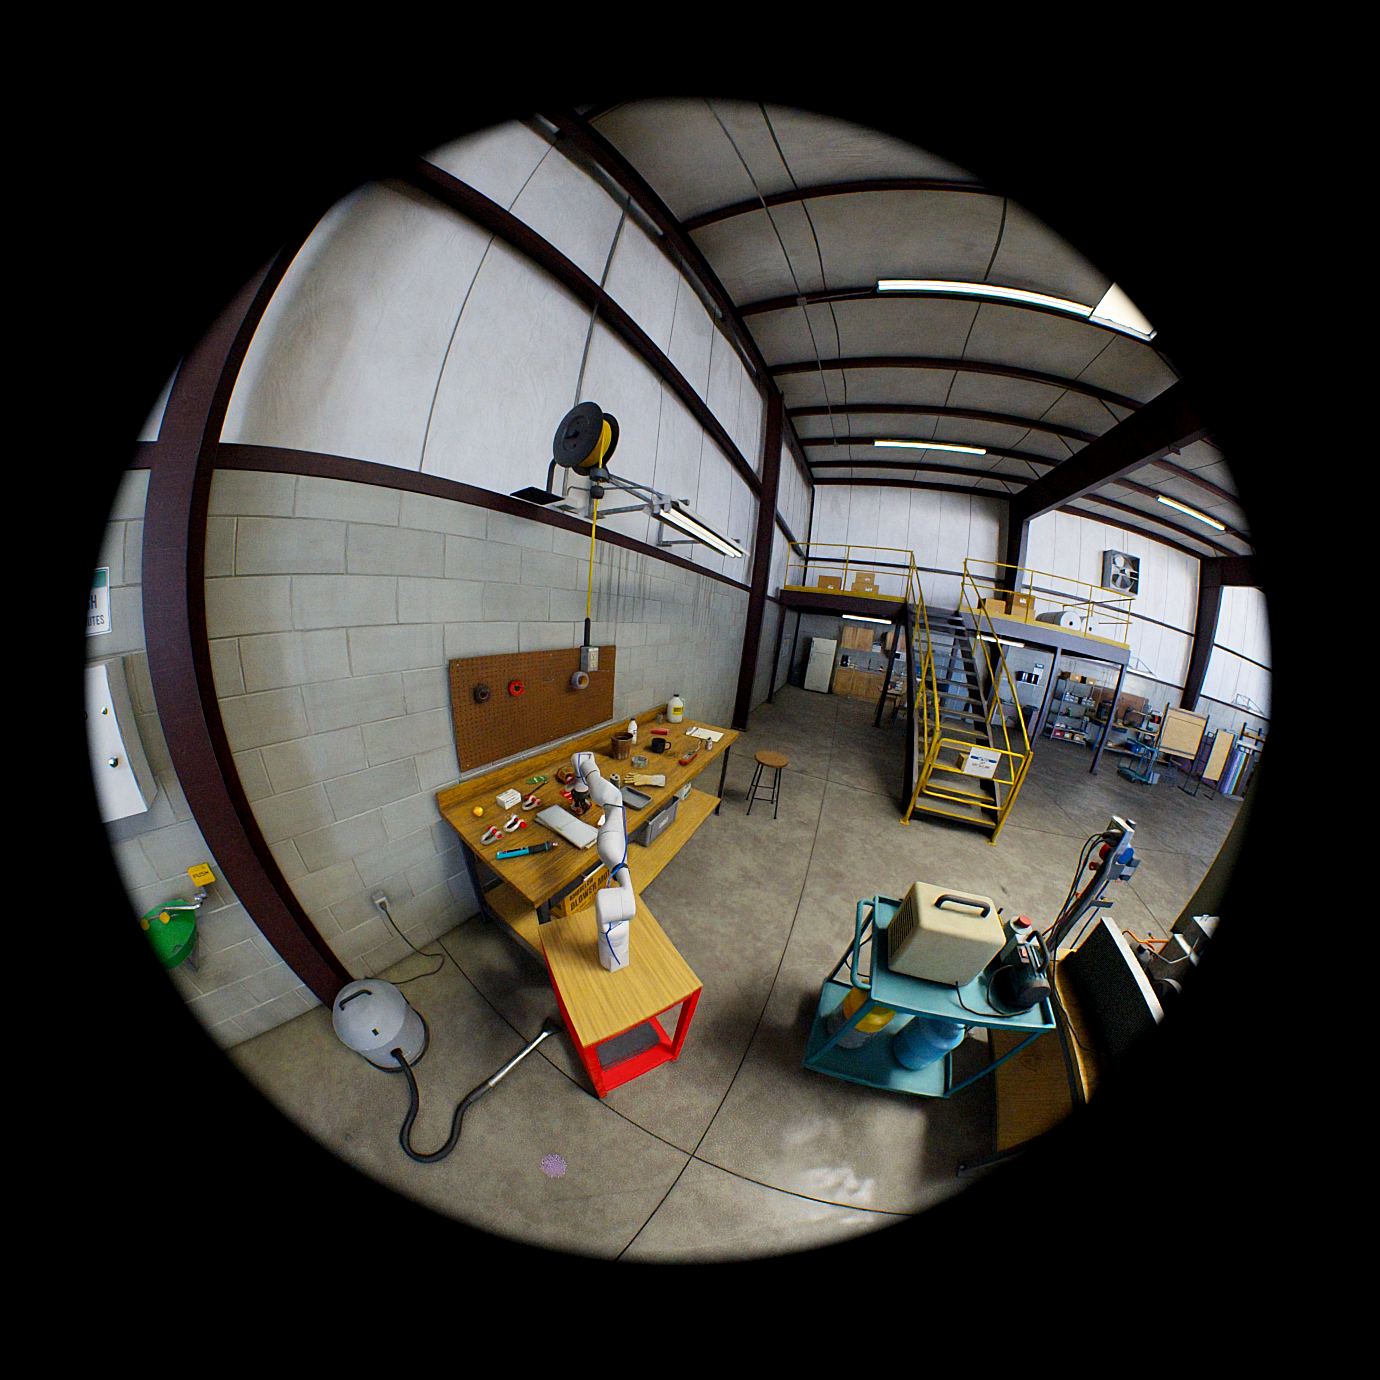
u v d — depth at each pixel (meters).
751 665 5.163
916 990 0.673
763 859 2.388
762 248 1.660
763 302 2.503
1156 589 3.715
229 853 0.407
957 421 3.887
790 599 6.707
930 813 2.801
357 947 0.900
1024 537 5.392
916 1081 0.622
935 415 3.829
